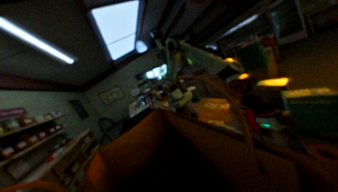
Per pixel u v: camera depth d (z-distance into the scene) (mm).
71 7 1206
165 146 224
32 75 1624
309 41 2509
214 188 180
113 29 2138
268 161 56
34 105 1516
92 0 1317
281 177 53
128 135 177
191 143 166
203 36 6441
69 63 2056
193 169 249
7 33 966
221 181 136
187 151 209
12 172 902
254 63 1287
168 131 241
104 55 2845
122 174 167
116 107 4090
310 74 1346
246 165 73
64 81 2484
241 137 69
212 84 71
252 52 1284
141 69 5002
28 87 1516
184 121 135
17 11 892
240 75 208
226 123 379
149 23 3150
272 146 53
